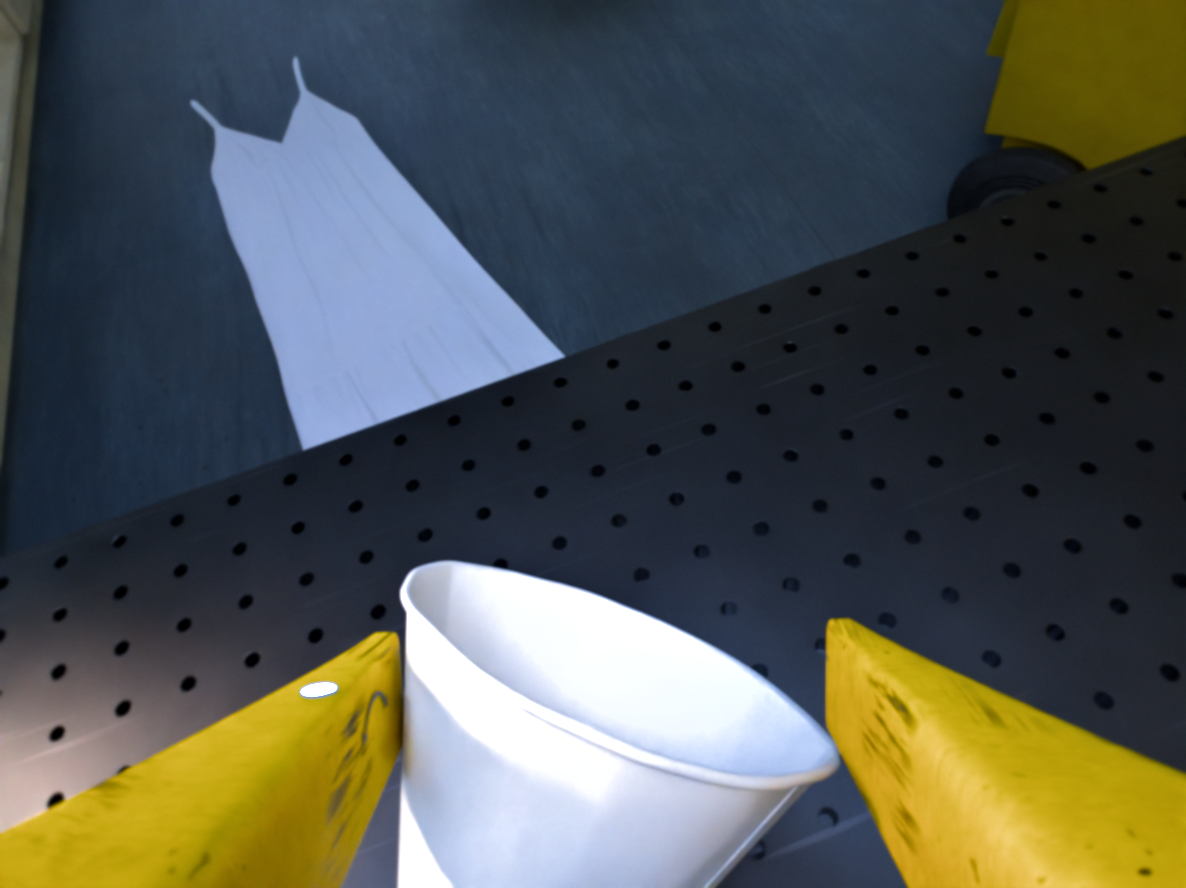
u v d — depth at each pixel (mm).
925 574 313
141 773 83
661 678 161
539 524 343
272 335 1499
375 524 353
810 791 277
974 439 341
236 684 321
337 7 2100
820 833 270
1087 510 319
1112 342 359
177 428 1412
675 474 349
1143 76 1114
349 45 1998
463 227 1601
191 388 1458
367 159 1745
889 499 331
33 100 2028
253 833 75
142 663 331
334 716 98
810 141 1618
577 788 101
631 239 1530
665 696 160
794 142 1622
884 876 261
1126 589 301
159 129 1900
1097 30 1093
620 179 1623
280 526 358
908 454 341
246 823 75
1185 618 293
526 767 102
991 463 334
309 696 102
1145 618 294
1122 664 287
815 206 1520
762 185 1567
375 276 1547
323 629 329
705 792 102
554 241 1551
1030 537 316
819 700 292
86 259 1681
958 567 313
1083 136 1211
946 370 361
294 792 84
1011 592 305
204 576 349
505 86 1833
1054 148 1261
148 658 331
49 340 1566
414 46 1962
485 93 1828
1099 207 401
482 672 102
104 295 1616
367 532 351
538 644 158
